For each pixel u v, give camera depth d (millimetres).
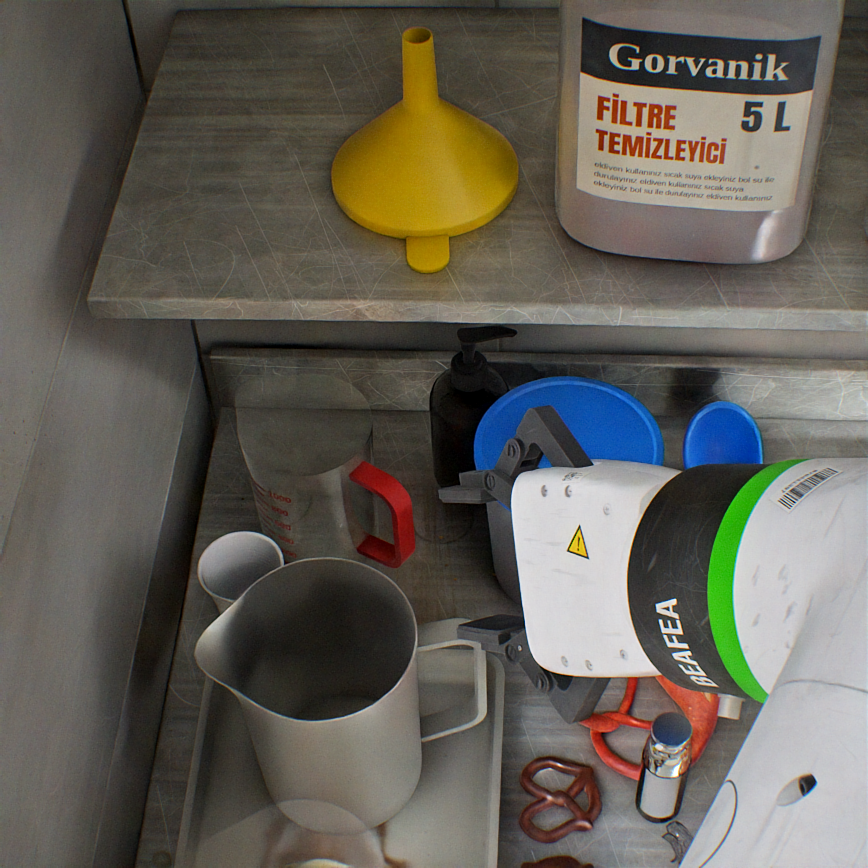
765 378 1350
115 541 1139
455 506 1343
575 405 1211
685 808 1145
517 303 894
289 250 932
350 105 1024
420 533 1325
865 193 947
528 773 1161
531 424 743
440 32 1075
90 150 1045
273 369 1383
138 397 1197
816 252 913
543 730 1195
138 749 1214
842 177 957
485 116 1010
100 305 915
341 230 942
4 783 894
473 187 931
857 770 472
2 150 869
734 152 836
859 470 565
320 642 1154
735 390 1365
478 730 1193
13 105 884
